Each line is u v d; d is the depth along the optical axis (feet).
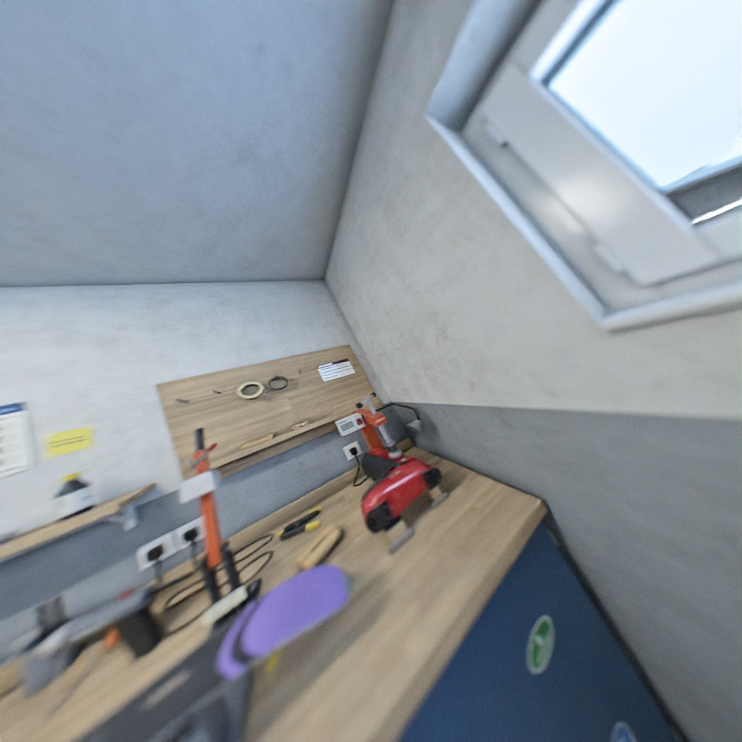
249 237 2.631
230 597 1.415
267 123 1.619
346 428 2.413
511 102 1.169
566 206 1.145
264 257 3.066
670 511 1.046
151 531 2.009
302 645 1.150
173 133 1.517
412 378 2.711
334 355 3.545
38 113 1.259
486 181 1.261
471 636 1.120
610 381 1.055
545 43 0.996
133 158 1.584
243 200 2.150
